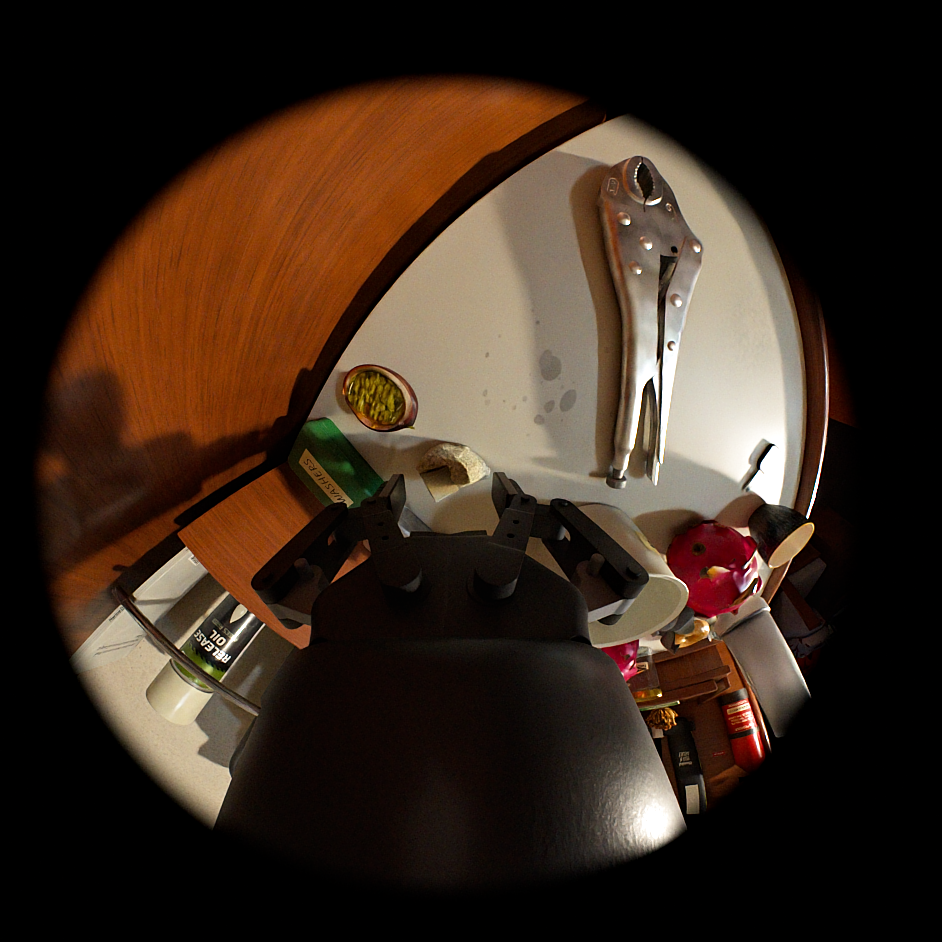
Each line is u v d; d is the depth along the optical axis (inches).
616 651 7.66
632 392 4.05
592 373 4.65
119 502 2.36
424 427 6.97
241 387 4.76
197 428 4.15
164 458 3.48
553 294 3.88
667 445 4.79
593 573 2.42
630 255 2.35
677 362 3.56
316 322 5.17
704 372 3.32
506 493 4.31
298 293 3.70
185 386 2.91
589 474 6.18
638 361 3.61
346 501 8.27
